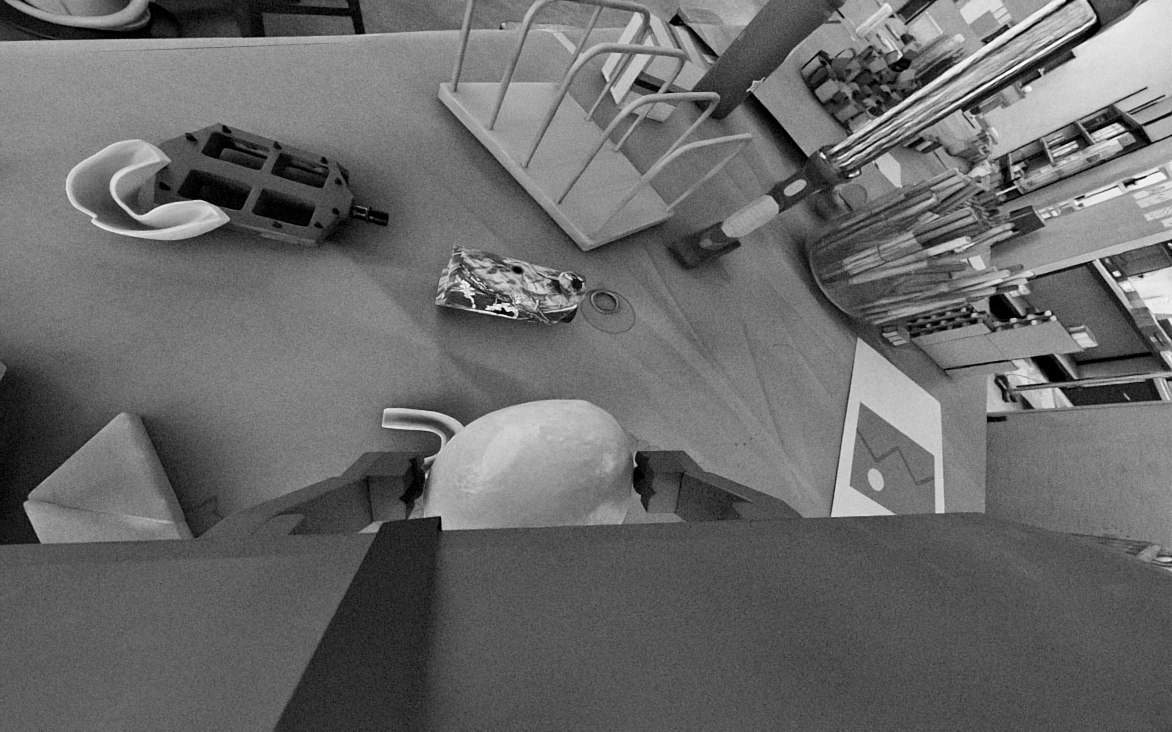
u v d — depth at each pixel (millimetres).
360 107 330
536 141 345
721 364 449
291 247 266
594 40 552
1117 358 4618
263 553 52
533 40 481
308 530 77
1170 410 2090
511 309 298
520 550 55
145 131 247
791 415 482
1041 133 6171
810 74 968
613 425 112
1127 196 3968
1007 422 2610
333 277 273
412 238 313
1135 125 4553
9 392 185
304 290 261
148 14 1038
